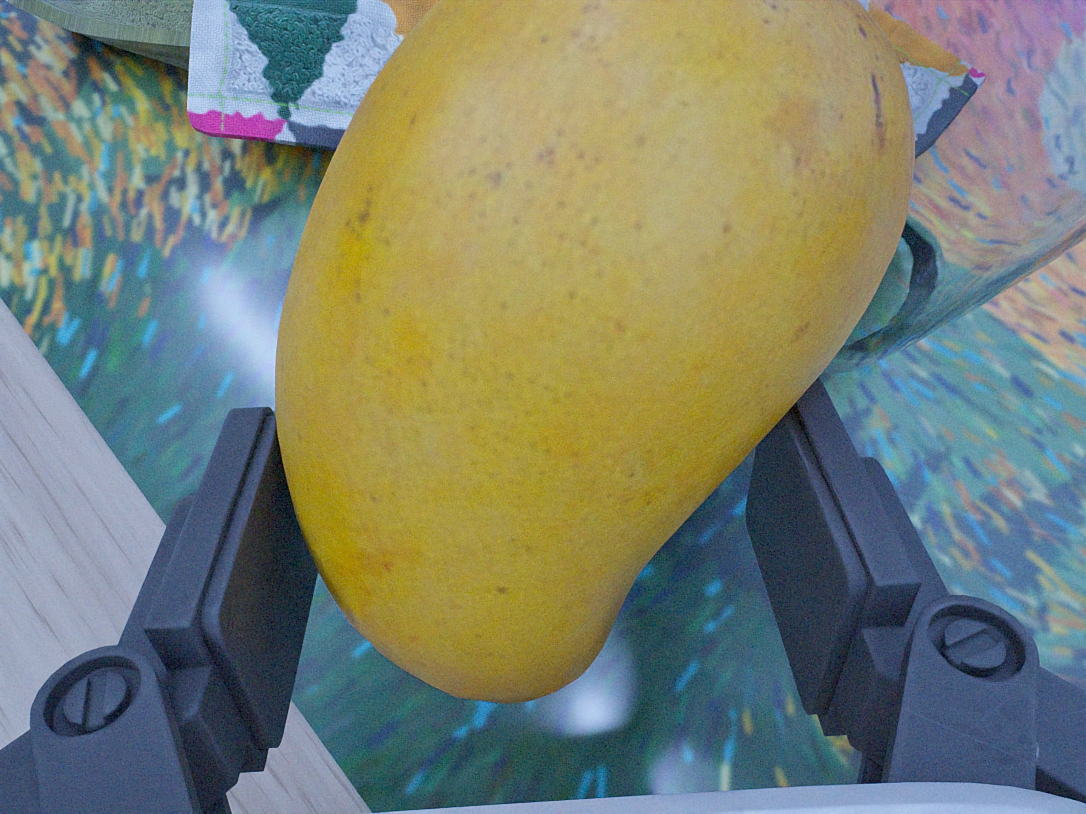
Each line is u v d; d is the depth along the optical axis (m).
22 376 0.208
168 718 0.085
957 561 0.202
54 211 0.223
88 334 0.211
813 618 0.106
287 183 0.230
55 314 0.213
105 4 0.242
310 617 0.190
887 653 0.093
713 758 0.184
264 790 0.178
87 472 0.200
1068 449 0.214
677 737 0.185
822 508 0.101
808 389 0.117
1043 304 0.229
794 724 0.188
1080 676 0.194
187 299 0.216
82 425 0.204
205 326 0.214
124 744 0.082
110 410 0.205
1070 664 0.195
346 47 0.215
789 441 0.112
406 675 0.187
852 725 0.100
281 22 0.211
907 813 0.060
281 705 0.112
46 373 0.208
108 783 0.079
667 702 0.188
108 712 0.085
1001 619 0.090
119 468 0.201
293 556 0.121
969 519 0.206
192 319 0.214
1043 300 0.229
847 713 0.102
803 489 0.108
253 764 0.108
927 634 0.088
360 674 0.187
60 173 0.227
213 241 0.222
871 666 0.093
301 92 0.212
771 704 0.189
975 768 0.077
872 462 0.117
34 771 0.086
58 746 0.082
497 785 0.180
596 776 0.182
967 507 0.207
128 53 0.242
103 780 0.079
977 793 0.063
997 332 0.225
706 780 0.183
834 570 0.098
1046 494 0.210
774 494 0.121
